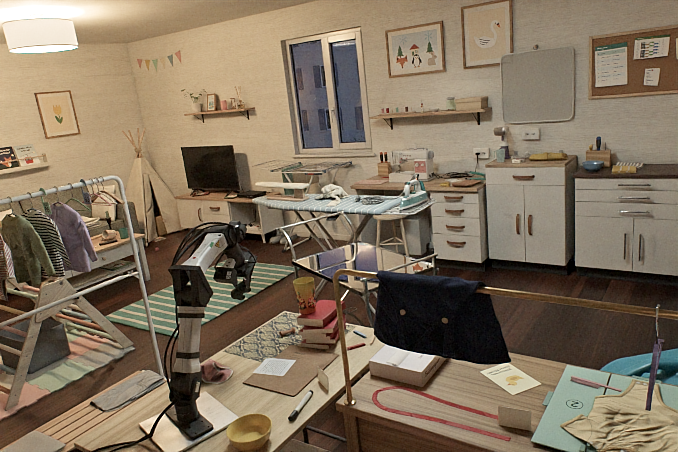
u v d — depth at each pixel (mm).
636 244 3859
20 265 2593
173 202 6975
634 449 1245
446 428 1413
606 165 4066
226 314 4242
